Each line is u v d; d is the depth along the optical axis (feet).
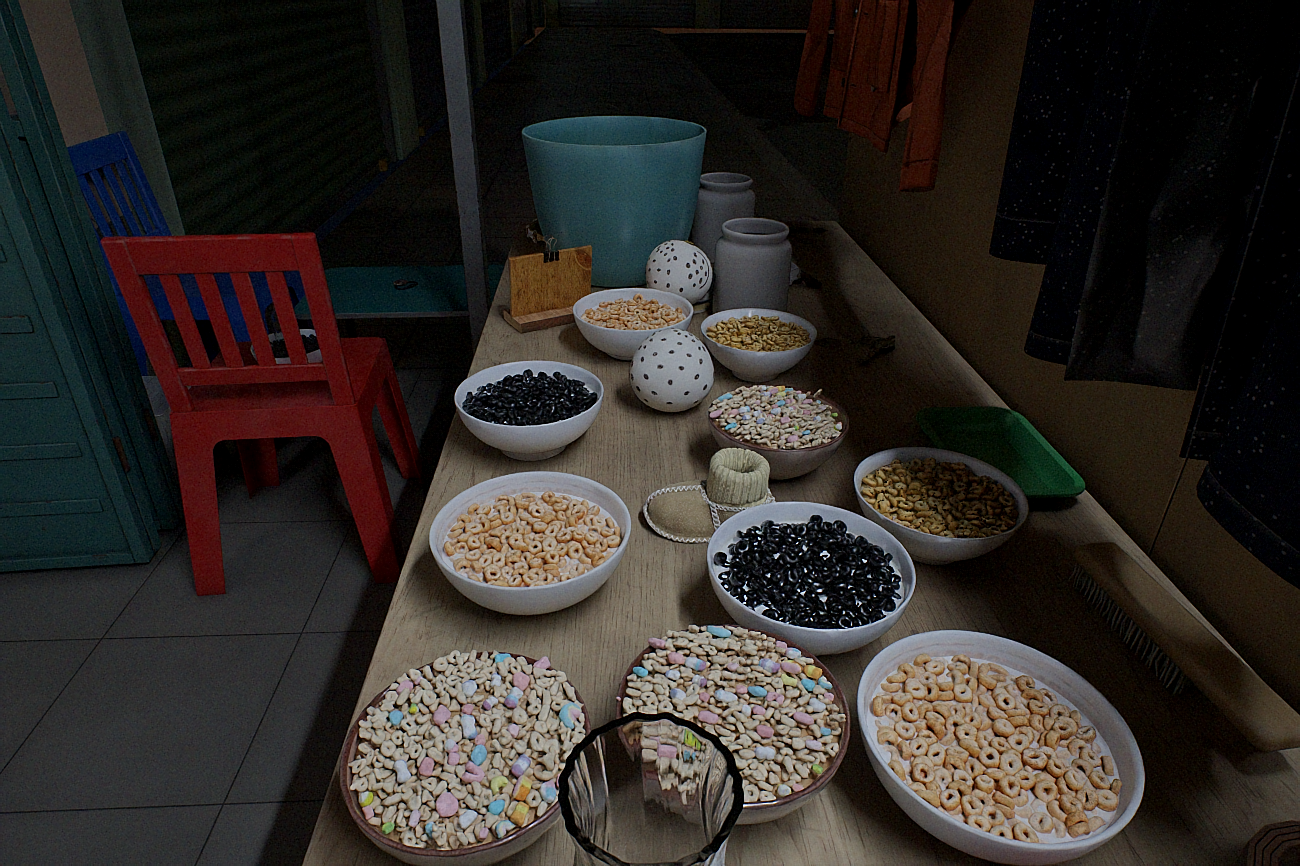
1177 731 1.891
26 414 5.437
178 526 6.586
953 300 3.915
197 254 4.680
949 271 3.956
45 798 4.424
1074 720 1.712
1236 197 1.785
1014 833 1.481
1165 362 1.957
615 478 2.804
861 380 3.509
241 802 4.419
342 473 5.617
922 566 2.408
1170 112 1.757
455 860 1.394
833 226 5.657
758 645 1.798
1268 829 1.559
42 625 5.580
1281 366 1.385
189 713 4.940
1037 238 2.330
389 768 1.532
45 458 5.592
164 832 4.260
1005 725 1.691
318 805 4.409
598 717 1.904
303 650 5.408
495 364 3.603
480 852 1.395
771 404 2.838
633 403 3.294
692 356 3.056
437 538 2.199
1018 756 1.628
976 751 1.631
